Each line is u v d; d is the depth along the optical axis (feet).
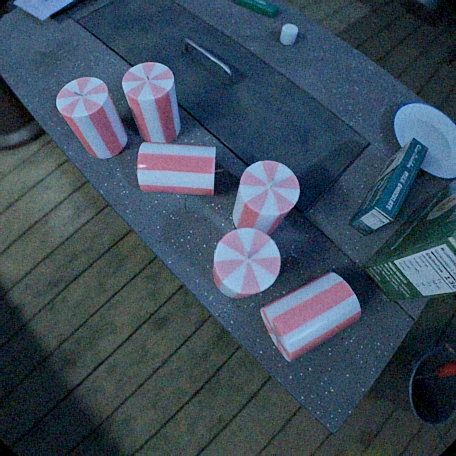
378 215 1.128
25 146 3.615
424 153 1.217
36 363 2.759
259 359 1.111
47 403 2.634
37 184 3.453
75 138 1.391
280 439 2.697
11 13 1.754
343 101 1.599
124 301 3.059
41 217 3.308
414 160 1.197
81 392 2.710
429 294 0.955
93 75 1.541
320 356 1.129
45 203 3.365
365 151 1.489
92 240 3.257
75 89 1.094
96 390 2.732
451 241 0.746
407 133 1.542
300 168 1.424
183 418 2.711
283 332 0.936
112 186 1.316
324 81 1.642
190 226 1.277
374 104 1.614
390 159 1.402
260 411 2.782
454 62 4.991
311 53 1.721
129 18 1.737
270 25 1.789
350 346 1.149
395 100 1.644
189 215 1.295
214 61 1.495
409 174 1.169
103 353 2.862
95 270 3.146
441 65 4.895
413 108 1.574
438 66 4.852
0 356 2.735
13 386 2.646
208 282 1.199
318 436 2.724
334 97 1.603
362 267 1.241
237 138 1.458
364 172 1.442
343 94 1.618
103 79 1.534
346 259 1.277
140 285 3.130
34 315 2.933
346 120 1.551
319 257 1.271
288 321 0.954
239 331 1.142
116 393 2.740
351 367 1.121
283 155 1.443
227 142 1.446
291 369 1.106
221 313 1.161
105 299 3.050
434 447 2.676
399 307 1.218
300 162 1.436
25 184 3.430
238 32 1.739
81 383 2.751
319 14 5.016
